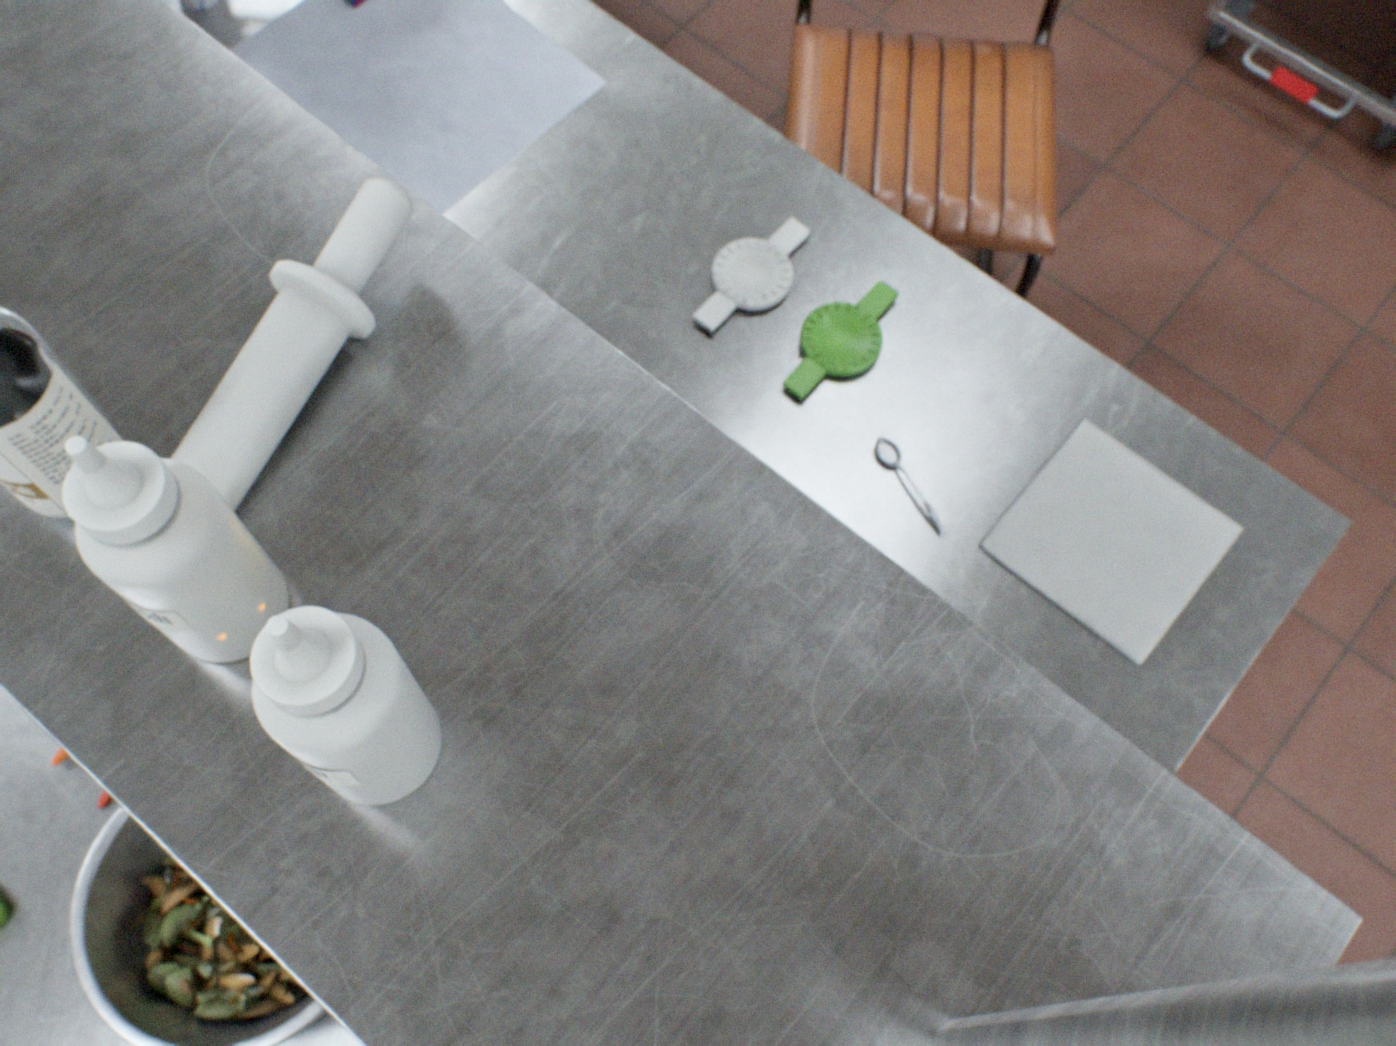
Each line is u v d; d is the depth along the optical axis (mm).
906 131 2086
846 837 679
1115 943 662
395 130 1656
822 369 1518
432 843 671
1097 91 2739
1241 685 2231
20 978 1248
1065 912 667
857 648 720
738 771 691
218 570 617
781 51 2759
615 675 709
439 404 773
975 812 686
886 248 1607
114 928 1215
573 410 774
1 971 1250
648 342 1544
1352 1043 255
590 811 680
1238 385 2466
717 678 710
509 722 697
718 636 720
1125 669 1399
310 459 756
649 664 712
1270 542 1464
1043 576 1431
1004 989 652
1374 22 2830
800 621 725
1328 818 2146
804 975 651
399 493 749
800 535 746
